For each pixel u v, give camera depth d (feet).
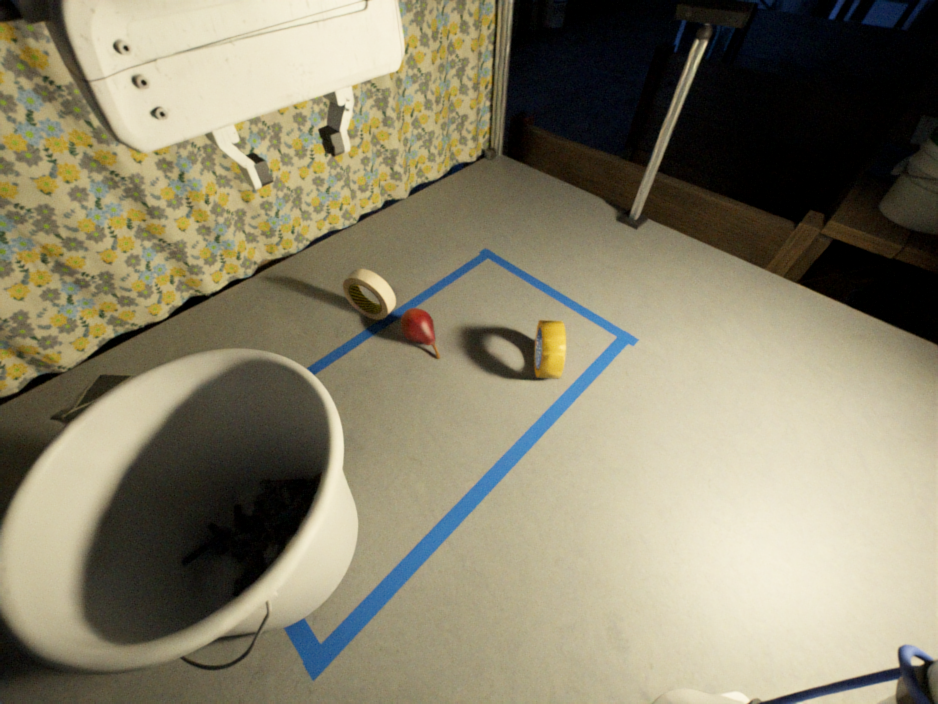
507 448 2.221
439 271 3.163
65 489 1.299
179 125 0.736
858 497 2.027
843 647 1.651
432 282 3.084
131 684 1.612
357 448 2.235
